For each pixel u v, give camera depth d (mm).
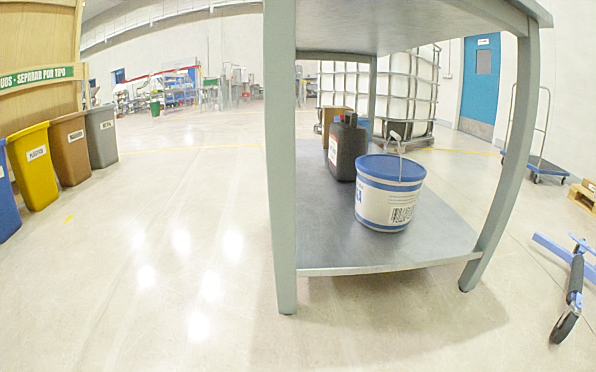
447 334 465
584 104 1055
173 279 661
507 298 517
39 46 856
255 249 830
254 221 1005
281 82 329
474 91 3356
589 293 350
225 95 6721
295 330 527
